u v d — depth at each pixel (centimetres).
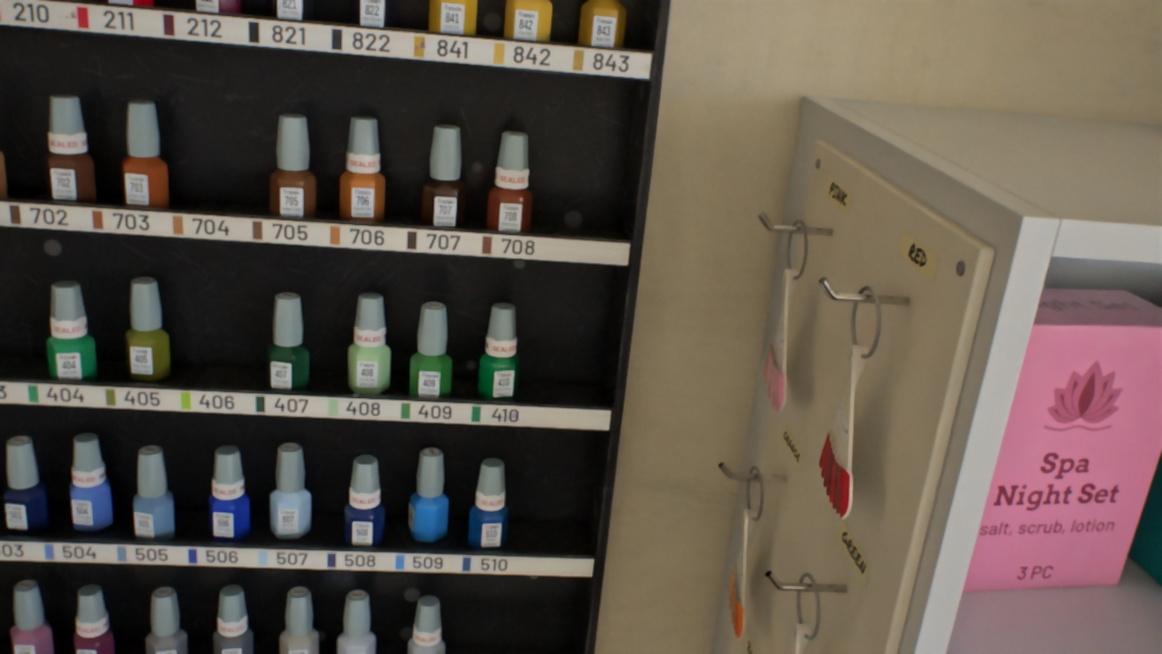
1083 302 71.2
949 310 52.0
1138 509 73.1
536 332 84.0
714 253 83.5
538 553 83.8
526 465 88.3
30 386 74.6
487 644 94.6
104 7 66.0
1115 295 73.5
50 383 74.7
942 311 52.8
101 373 79.5
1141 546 77.9
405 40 68.3
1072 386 68.0
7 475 84.5
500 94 77.0
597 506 85.2
